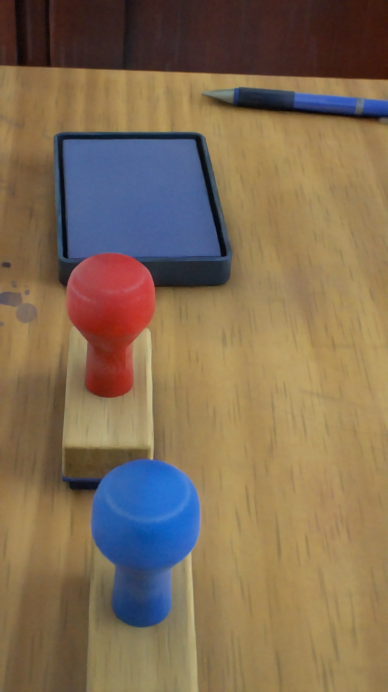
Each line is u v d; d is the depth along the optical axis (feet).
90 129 1.838
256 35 5.855
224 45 5.854
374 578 1.177
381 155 1.831
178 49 5.818
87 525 1.207
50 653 1.084
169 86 1.965
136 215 1.583
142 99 1.924
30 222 1.628
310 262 1.595
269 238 1.634
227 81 1.992
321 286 1.554
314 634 1.119
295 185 1.747
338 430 1.341
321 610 1.142
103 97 1.921
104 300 1.156
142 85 1.962
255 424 1.340
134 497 0.939
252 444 1.315
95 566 1.075
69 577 1.154
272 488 1.264
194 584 1.157
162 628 1.026
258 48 5.902
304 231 1.653
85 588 1.145
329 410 1.366
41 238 1.599
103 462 1.211
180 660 1.001
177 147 1.730
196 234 1.557
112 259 1.187
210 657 1.092
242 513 1.233
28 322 1.457
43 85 1.940
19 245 1.584
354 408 1.372
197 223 1.577
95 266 1.177
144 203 1.607
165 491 0.946
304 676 1.082
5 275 1.530
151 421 1.234
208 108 1.914
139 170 1.673
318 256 1.607
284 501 1.250
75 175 1.652
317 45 5.957
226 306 1.508
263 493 1.258
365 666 1.095
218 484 1.264
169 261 1.501
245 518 1.228
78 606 1.127
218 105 1.924
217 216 1.602
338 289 1.551
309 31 5.900
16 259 1.558
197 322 1.478
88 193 1.618
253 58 5.931
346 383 1.405
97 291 1.157
